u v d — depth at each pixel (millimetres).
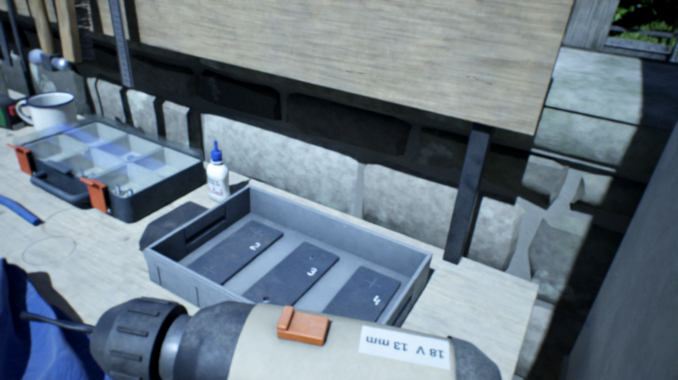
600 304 548
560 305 725
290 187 920
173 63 972
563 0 452
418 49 548
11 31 1217
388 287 584
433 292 607
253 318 221
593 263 657
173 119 1021
